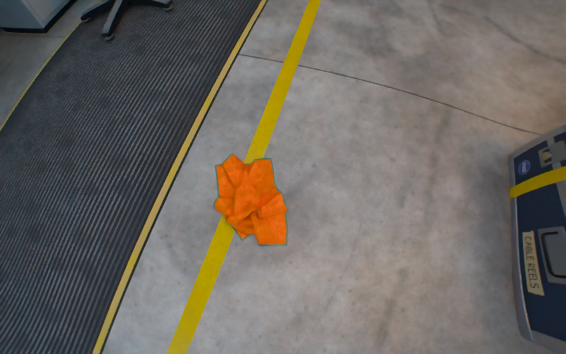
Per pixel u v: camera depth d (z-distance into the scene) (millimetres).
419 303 573
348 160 760
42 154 884
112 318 630
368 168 744
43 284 679
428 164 726
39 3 1123
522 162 628
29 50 1210
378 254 644
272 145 805
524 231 563
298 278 644
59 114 955
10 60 1206
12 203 811
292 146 797
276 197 717
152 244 717
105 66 1032
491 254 589
